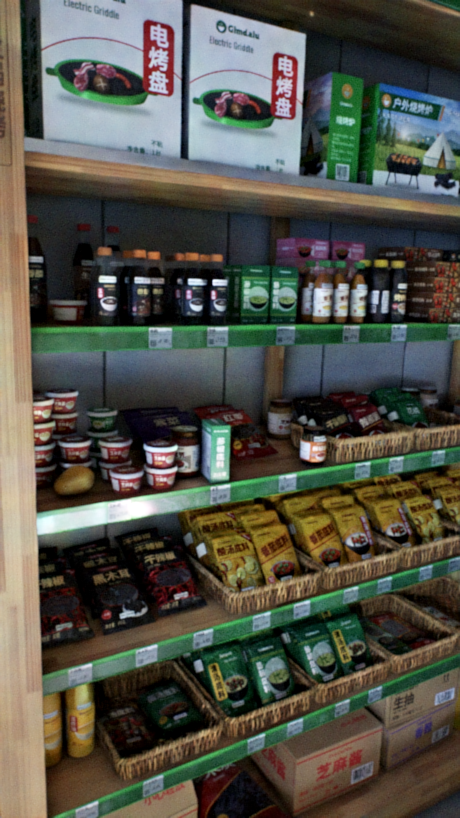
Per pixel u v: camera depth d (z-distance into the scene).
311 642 2.073
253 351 2.107
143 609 1.685
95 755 1.723
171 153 1.369
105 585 1.710
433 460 1.981
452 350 2.609
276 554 1.889
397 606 2.502
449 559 2.121
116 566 1.779
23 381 1.257
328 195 1.591
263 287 1.631
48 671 1.454
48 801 1.567
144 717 1.872
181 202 1.712
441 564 2.104
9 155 1.166
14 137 1.165
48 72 1.209
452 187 1.817
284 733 1.873
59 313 1.394
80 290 1.612
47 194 1.631
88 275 1.608
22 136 1.172
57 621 1.576
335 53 2.052
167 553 1.839
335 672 2.056
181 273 1.528
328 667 2.051
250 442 1.850
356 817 2.052
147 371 1.924
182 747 1.706
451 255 2.037
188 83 1.371
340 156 1.607
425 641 2.291
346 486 2.306
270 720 1.855
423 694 2.281
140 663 1.562
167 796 1.771
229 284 1.661
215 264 1.973
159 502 1.505
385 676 2.088
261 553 1.877
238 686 1.923
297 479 1.712
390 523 2.153
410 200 1.734
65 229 1.719
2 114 1.147
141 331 1.399
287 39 1.457
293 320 1.706
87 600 1.759
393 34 1.986
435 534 2.196
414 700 2.264
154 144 1.346
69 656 1.514
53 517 1.376
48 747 1.658
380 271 1.767
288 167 1.523
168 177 1.367
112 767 1.682
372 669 2.037
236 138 1.442
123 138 1.308
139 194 1.576
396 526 2.156
